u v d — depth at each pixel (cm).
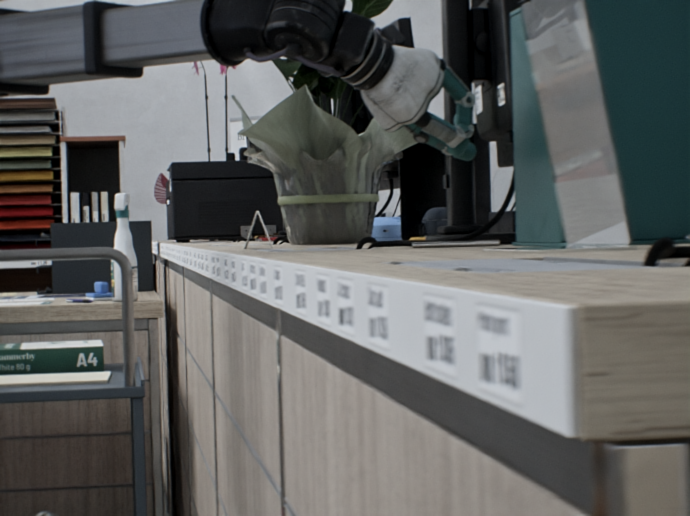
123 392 341.7
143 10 181.1
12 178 625.4
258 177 456.6
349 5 1156.5
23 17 190.5
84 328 416.1
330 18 170.1
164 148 1140.5
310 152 257.1
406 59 175.3
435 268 96.3
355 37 172.6
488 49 210.2
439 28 1165.1
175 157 1141.6
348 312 95.0
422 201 278.5
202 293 291.1
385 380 93.8
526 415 54.1
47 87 199.9
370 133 255.2
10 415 413.9
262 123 251.7
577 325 49.0
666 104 165.5
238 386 209.9
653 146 165.4
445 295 66.8
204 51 176.5
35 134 635.2
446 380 67.1
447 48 210.2
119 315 415.8
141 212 1138.9
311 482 132.0
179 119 1141.7
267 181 456.5
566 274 77.2
